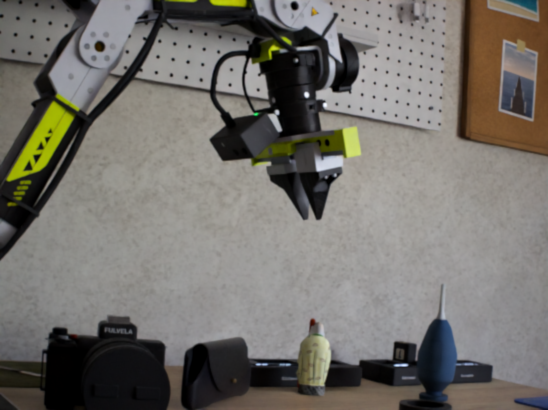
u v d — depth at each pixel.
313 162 0.922
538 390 1.255
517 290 1.630
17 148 0.806
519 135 1.614
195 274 1.305
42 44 1.164
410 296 1.501
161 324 1.278
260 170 1.358
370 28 1.432
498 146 1.605
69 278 1.210
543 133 1.648
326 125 1.417
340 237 1.430
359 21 1.422
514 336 1.628
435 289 1.529
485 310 1.589
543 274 1.666
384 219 1.474
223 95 1.327
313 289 1.405
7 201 0.746
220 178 1.325
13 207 0.749
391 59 1.453
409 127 1.500
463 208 1.561
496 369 1.605
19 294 1.174
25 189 0.756
